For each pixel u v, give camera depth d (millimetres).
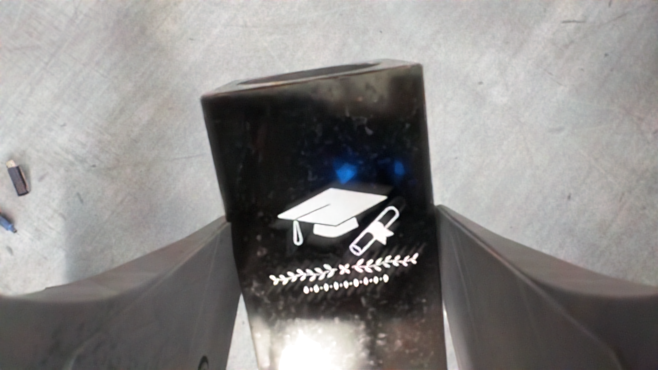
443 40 497
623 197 479
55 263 462
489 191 478
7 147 476
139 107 483
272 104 114
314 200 122
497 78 493
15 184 461
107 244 465
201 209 471
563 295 67
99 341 61
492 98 490
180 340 89
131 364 70
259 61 491
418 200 123
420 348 136
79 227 467
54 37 491
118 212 469
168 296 83
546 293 72
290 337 133
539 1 504
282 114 115
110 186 472
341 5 500
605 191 480
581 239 473
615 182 481
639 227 476
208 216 470
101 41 491
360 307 131
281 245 125
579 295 63
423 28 498
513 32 499
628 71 496
